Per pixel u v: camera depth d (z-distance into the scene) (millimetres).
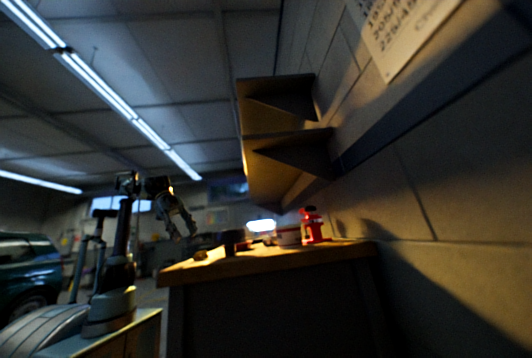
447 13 260
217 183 7126
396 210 401
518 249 221
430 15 283
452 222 290
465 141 261
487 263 251
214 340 420
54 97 3026
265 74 3128
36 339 732
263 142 632
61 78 2725
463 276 283
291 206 1479
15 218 5667
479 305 266
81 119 3588
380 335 419
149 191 660
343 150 592
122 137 4326
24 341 743
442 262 313
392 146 392
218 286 460
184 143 4857
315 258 456
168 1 2026
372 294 448
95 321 743
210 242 5795
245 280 467
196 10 2137
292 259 454
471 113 251
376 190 457
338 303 454
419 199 347
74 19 2029
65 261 5573
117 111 2854
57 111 3318
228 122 4297
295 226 572
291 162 667
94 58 2510
